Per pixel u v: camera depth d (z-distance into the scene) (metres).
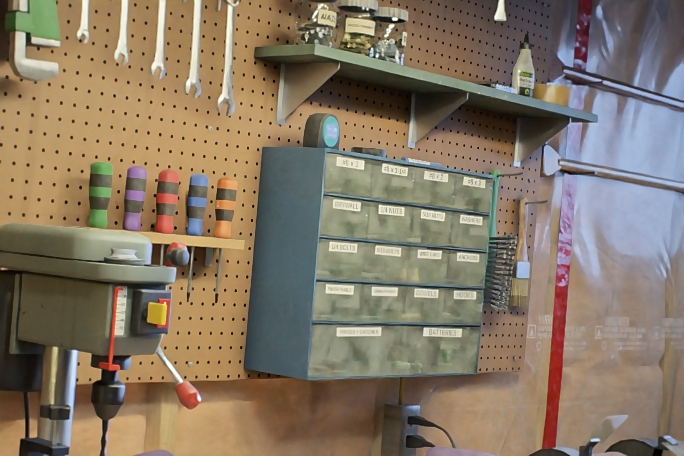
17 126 1.971
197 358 2.268
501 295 2.850
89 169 2.075
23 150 1.981
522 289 2.958
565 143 3.190
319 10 2.295
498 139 2.896
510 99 2.664
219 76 2.270
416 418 2.678
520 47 2.828
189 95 2.221
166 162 2.192
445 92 2.604
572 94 2.880
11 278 1.811
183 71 2.208
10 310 1.807
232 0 2.282
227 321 2.316
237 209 2.319
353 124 2.535
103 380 1.709
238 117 2.308
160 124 2.178
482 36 2.831
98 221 2.022
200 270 2.262
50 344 1.731
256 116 2.341
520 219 2.954
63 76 2.028
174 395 2.287
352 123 2.533
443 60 2.734
